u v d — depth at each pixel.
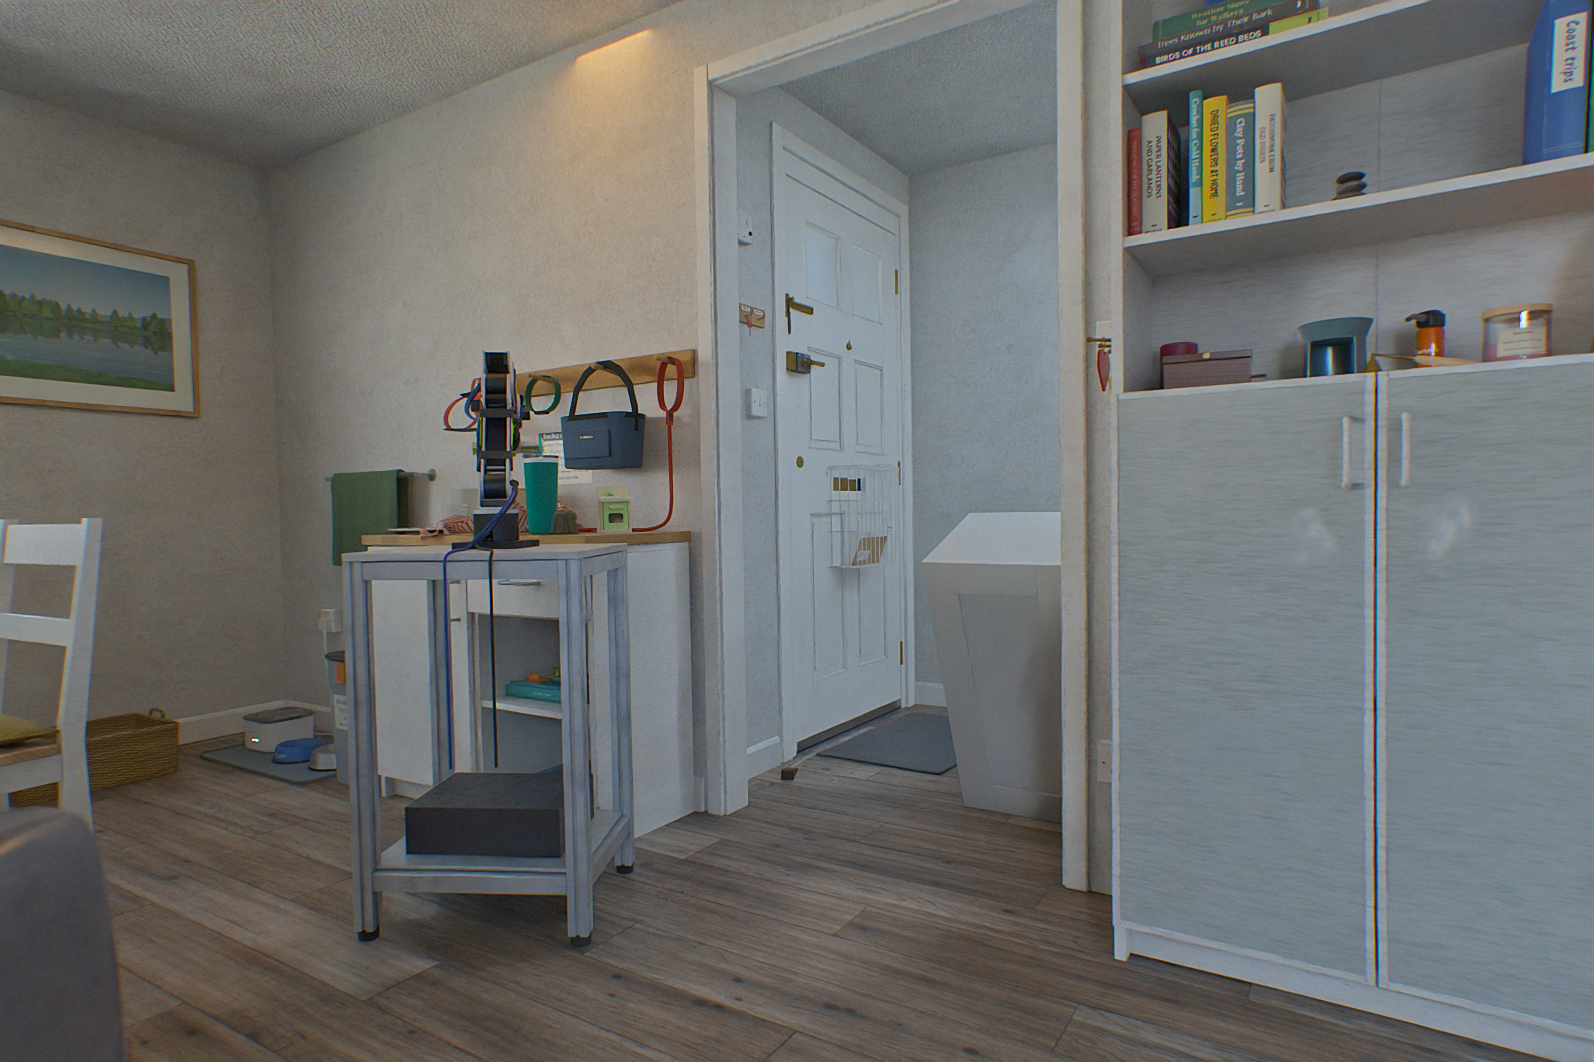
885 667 3.714
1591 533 1.296
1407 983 1.431
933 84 3.039
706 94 2.462
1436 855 1.404
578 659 1.747
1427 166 1.609
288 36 2.675
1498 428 1.346
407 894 2.027
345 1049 1.443
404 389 3.257
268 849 2.318
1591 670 1.301
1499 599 1.352
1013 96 3.138
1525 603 1.336
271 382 3.714
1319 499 1.470
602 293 2.716
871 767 2.975
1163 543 1.601
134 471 3.304
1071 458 1.965
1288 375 1.733
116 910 1.978
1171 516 1.593
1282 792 1.513
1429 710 1.401
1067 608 1.981
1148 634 1.620
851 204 3.460
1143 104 1.713
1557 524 1.314
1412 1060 1.381
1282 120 1.561
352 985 1.638
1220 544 1.552
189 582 3.457
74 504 3.154
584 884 1.760
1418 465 1.398
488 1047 1.440
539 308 2.865
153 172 3.360
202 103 3.098
